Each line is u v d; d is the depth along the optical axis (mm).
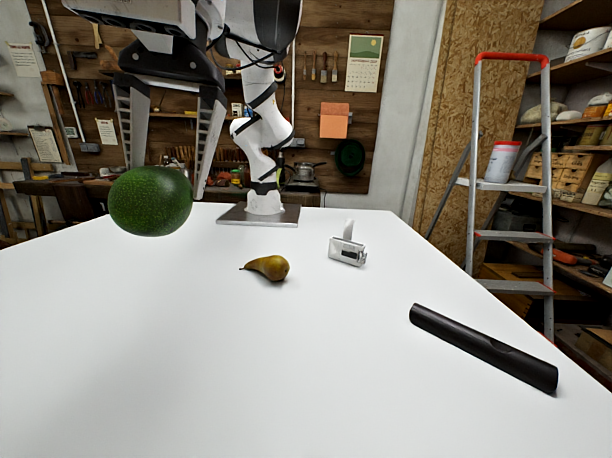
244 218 930
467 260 1124
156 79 237
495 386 320
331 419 272
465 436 262
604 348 1049
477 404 296
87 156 2171
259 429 259
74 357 333
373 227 948
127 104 243
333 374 326
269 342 374
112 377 308
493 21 1542
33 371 311
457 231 1877
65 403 276
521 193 1643
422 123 1963
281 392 299
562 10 1408
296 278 558
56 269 549
